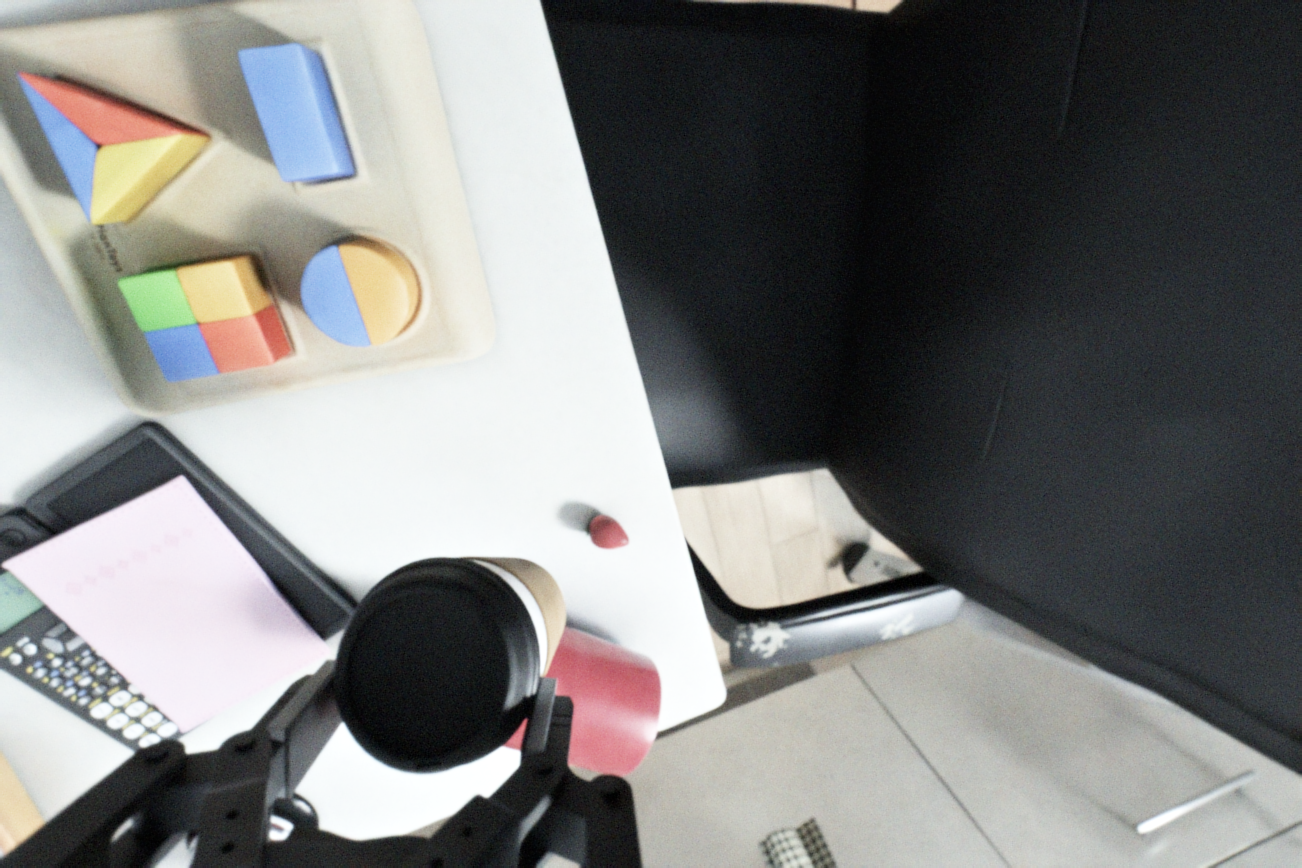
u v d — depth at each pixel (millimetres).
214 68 266
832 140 600
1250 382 368
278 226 293
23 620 337
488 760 464
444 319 322
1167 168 372
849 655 1453
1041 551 479
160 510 331
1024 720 1152
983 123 466
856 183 625
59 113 243
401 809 461
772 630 524
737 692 1445
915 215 538
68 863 124
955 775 1095
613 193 568
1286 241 341
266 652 374
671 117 557
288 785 169
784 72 562
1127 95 382
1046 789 1037
